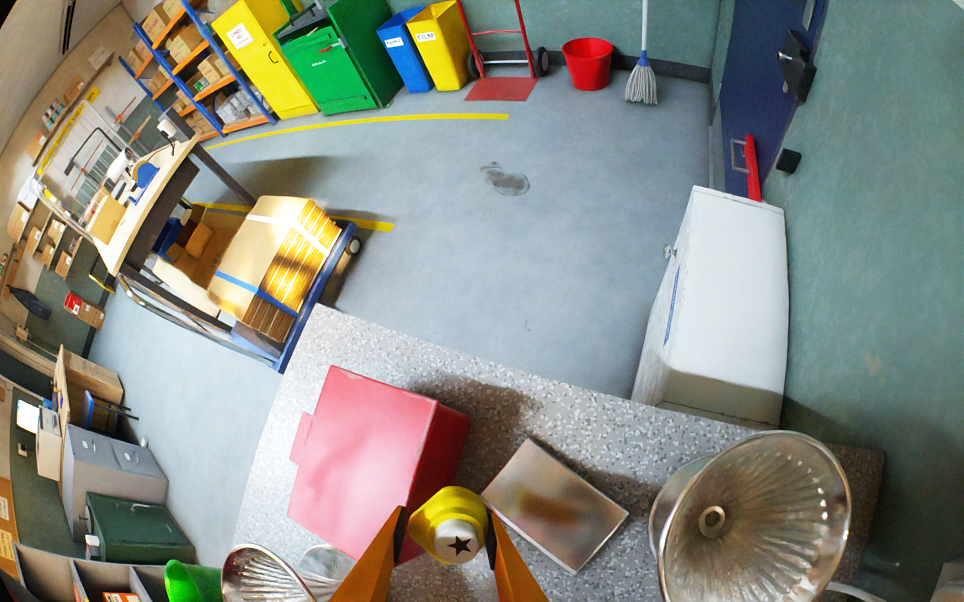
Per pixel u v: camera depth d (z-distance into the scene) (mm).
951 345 122
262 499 274
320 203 1852
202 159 1105
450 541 140
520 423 267
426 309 1397
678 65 1669
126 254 872
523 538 225
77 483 635
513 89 1922
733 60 1022
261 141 2540
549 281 1340
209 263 1548
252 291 1109
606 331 1216
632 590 195
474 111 1902
